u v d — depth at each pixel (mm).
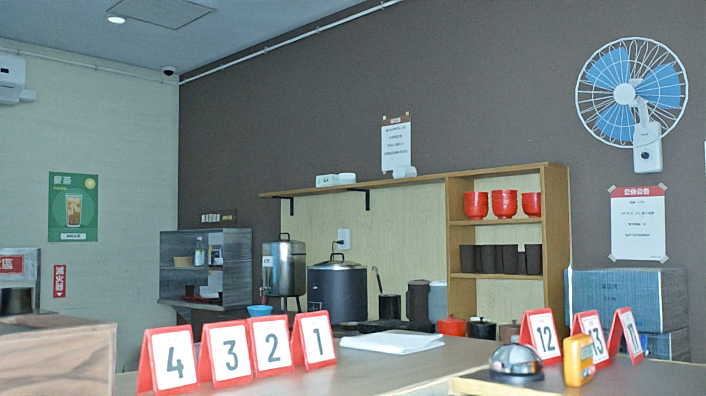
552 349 993
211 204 4659
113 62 4692
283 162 4057
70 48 4371
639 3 2461
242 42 4292
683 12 2341
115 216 4639
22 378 605
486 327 2477
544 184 2469
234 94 4502
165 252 4752
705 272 2251
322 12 3754
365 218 3477
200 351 856
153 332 801
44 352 623
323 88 3805
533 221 2500
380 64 3469
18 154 4165
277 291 3571
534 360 866
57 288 4300
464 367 969
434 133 3176
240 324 892
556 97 2702
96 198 4539
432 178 2922
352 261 3277
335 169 3697
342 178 3413
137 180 4783
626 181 2471
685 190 2312
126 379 899
